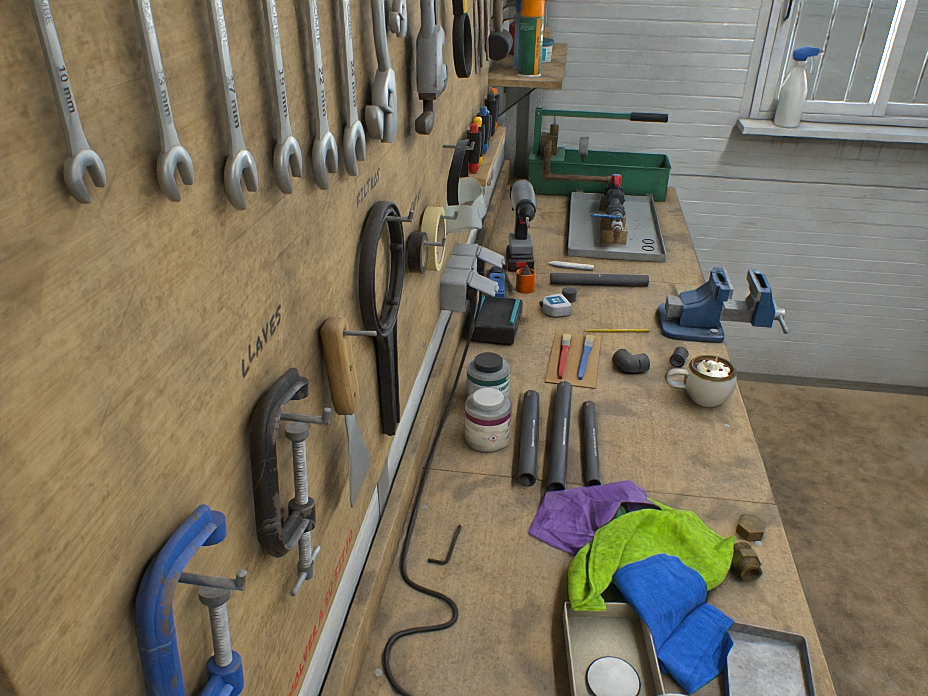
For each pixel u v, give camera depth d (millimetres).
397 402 988
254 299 531
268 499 541
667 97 2643
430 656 981
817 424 2937
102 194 345
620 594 1066
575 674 957
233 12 461
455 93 1365
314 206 643
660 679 918
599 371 1605
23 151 292
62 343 326
